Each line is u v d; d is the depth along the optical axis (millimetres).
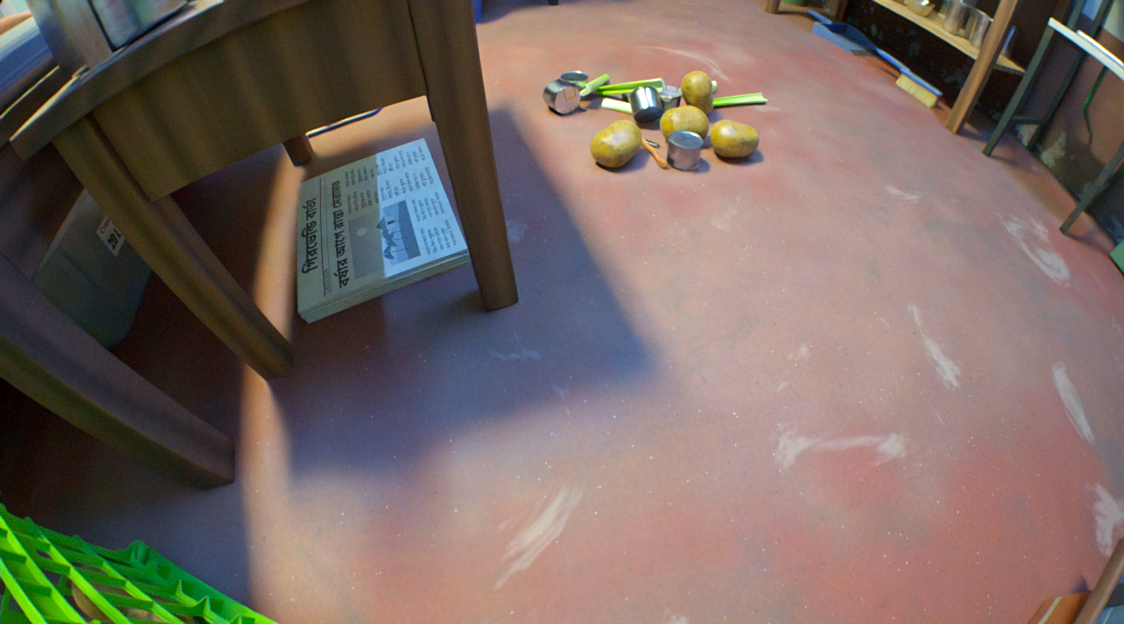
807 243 610
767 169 717
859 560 357
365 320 547
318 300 533
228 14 178
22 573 109
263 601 344
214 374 503
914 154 789
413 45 274
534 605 358
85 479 396
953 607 306
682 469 430
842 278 570
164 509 389
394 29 258
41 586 111
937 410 444
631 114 821
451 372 501
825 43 1203
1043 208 717
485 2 1404
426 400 481
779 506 400
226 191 759
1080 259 612
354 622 342
